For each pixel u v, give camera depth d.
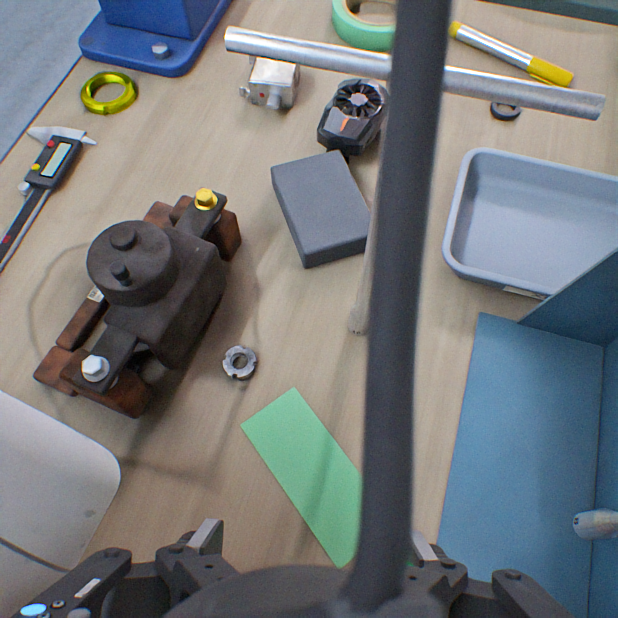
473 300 0.436
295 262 0.453
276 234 0.467
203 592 0.088
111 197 0.486
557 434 0.382
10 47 1.862
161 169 0.501
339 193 0.455
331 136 0.477
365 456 0.053
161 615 0.157
